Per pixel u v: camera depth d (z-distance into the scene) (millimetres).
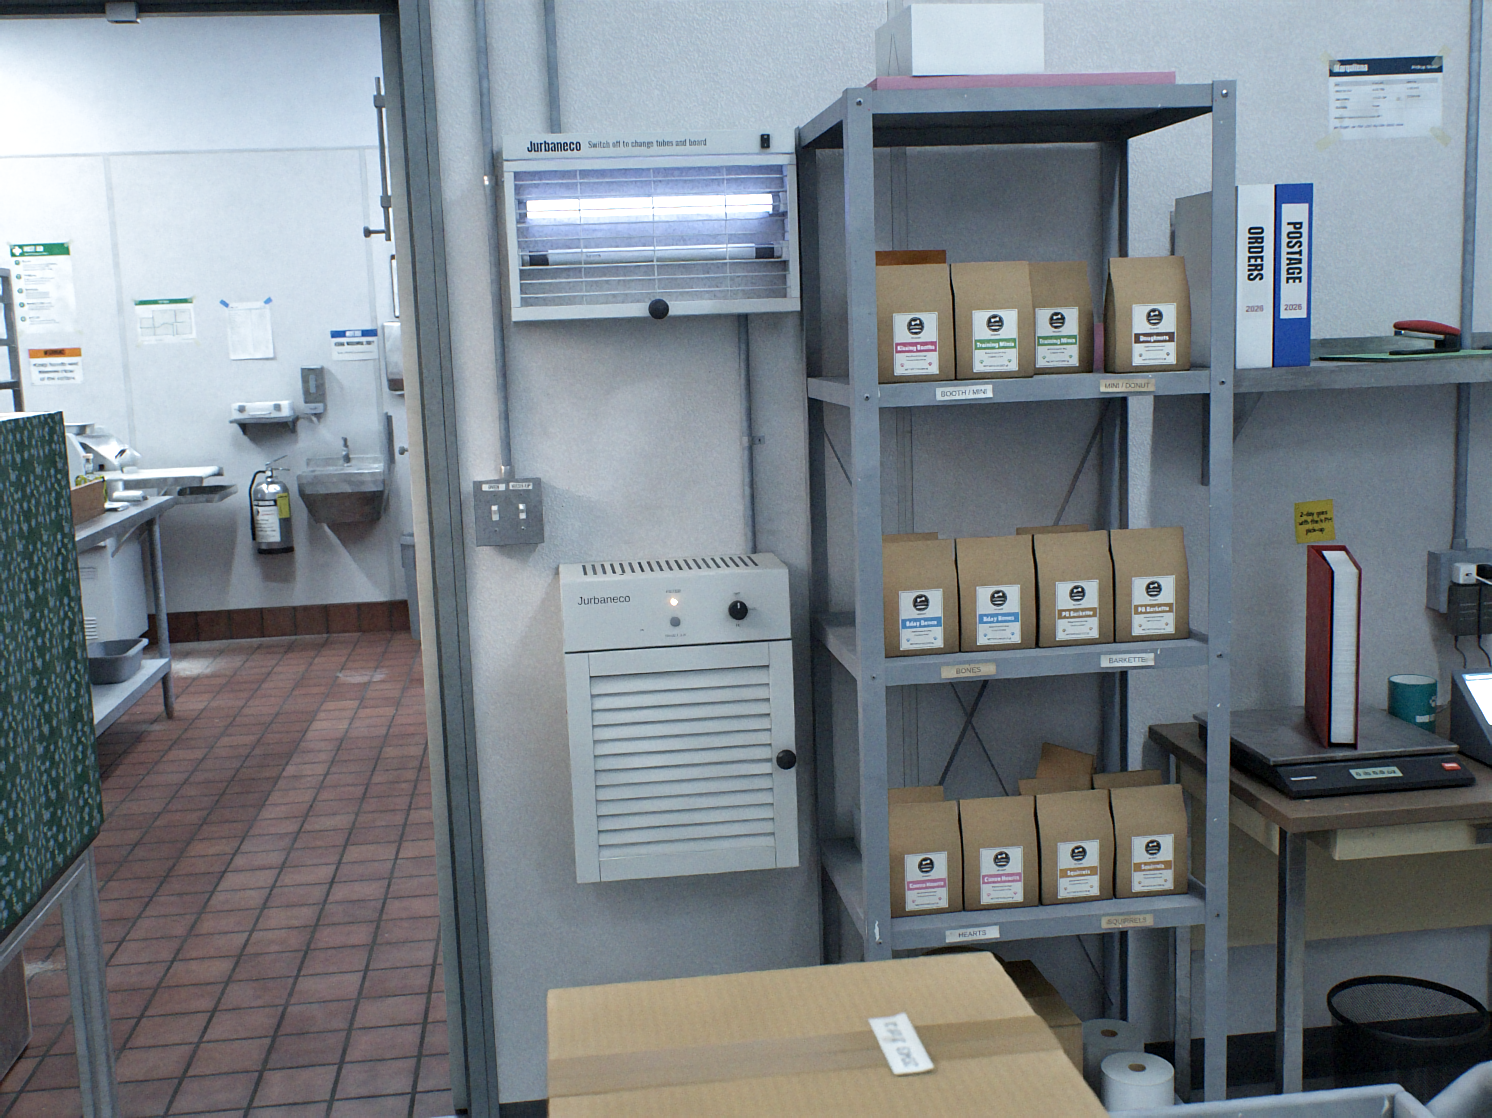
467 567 2737
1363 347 2872
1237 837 2894
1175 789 2523
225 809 5113
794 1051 962
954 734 2890
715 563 2680
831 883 2878
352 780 5393
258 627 8036
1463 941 3078
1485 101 2840
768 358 2749
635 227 2684
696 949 2889
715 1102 904
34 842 2155
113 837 4865
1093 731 2922
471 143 2636
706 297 2715
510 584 2751
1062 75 2338
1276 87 2789
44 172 7606
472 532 2730
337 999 3611
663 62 2655
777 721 2640
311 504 7681
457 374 2688
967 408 2805
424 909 4156
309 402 7825
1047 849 2485
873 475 2311
